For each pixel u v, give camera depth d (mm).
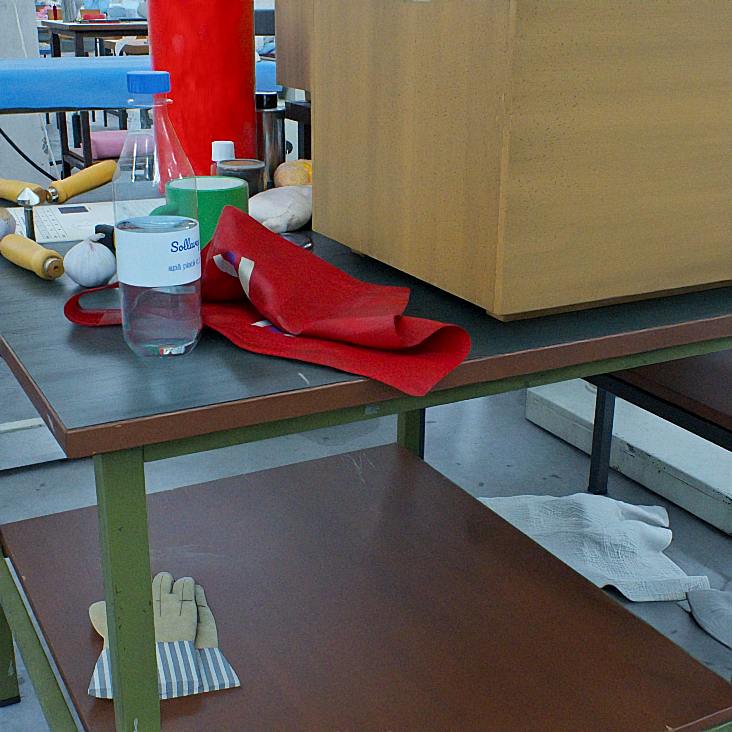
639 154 913
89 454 725
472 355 862
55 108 2451
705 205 966
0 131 2971
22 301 996
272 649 1321
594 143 887
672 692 1247
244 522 1629
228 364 837
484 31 853
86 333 908
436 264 972
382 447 1896
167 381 801
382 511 1667
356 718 1198
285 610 1403
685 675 1278
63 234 1253
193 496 1710
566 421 2632
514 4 814
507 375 876
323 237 1254
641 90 893
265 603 1418
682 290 1034
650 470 2387
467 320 951
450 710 1213
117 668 829
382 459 1848
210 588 1452
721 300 1017
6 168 3219
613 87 878
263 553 1542
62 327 923
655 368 1521
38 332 909
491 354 864
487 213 888
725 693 1246
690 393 1429
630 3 861
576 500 2230
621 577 2061
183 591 1397
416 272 1006
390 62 990
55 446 2523
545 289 909
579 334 915
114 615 809
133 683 833
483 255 903
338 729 1181
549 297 914
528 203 874
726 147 957
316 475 1786
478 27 860
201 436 797
